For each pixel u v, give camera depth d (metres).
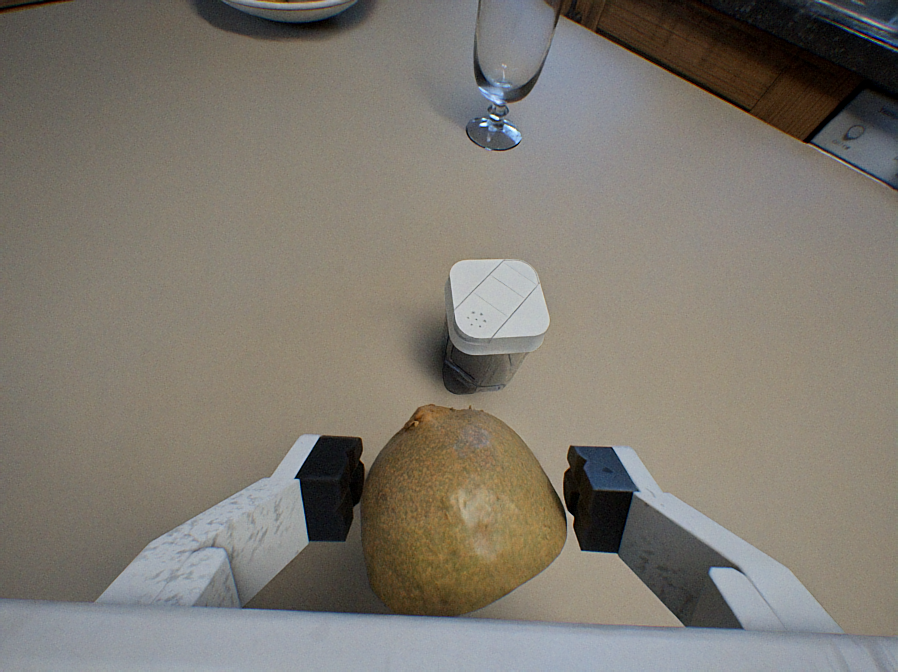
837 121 0.526
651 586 0.073
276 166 0.343
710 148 0.438
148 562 0.055
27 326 0.244
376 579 0.081
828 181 0.431
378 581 0.080
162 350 0.245
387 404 0.244
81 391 0.227
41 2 0.611
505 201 0.354
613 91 0.480
